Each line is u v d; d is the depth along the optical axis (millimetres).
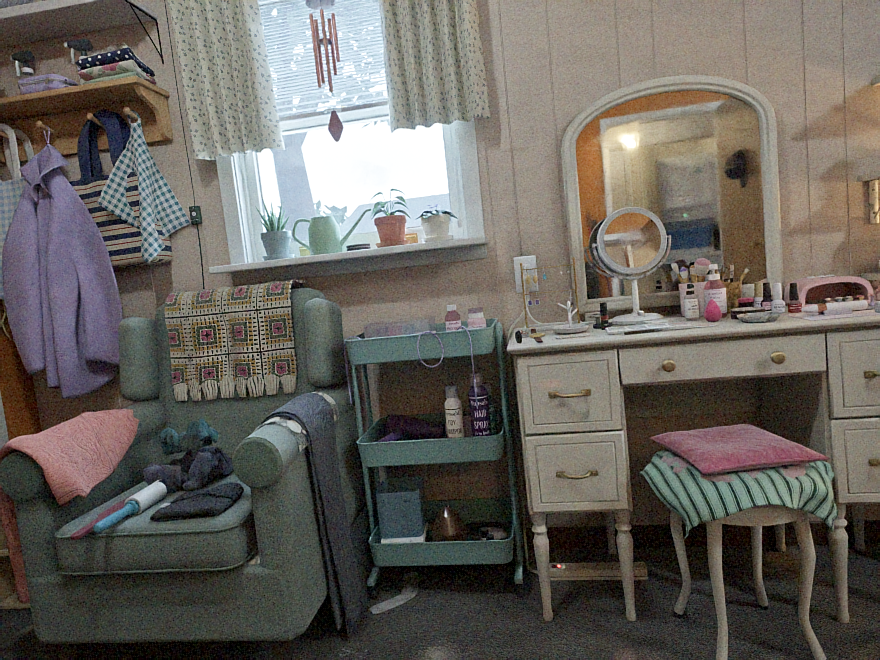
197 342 1874
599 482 1487
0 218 2052
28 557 1471
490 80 1845
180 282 2085
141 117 2023
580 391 1471
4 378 2105
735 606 1562
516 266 1887
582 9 1782
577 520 1948
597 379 1461
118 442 1659
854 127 1701
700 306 1673
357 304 1990
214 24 1848
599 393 1464
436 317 1952
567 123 1822
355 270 1964
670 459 1425
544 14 1800
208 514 1395
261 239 1913
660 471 1382
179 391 1890
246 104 1892
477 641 1522
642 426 1882
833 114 1706
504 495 1978
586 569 1759
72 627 1466
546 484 1510
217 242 2047
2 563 2009
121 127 2034
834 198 1728
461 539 1730
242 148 1926
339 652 1539
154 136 2023
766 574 1696
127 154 1974
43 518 1462
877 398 1366
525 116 1840
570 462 1494
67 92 1894
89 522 1447
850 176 1715
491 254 1901
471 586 1788
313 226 1871
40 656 1680
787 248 1761
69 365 1975
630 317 1659
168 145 2038
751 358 1399
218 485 1614
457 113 1773
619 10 1766
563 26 1795
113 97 1969
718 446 1357
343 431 1768
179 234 2067
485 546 1664
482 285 1916
